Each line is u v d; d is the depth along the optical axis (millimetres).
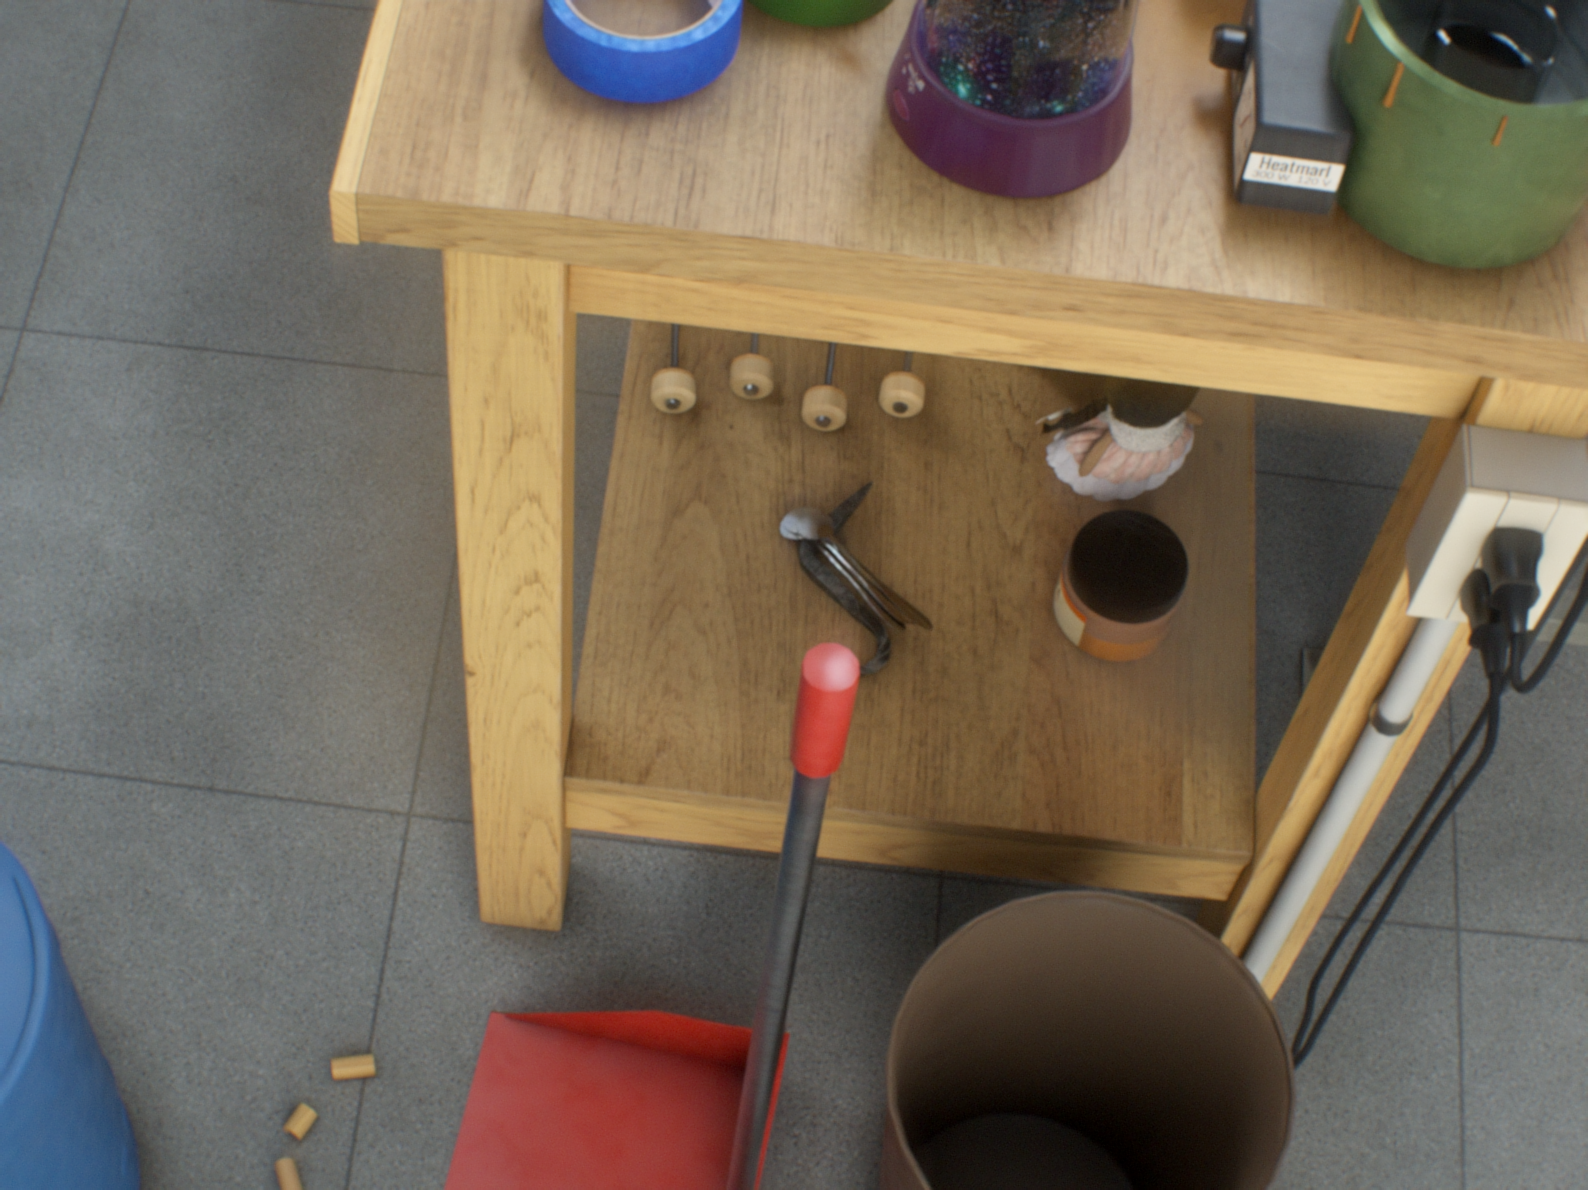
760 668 1833
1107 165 1260
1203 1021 1694
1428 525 1393
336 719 2033
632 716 1805
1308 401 2269
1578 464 1337
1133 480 1889
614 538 1879
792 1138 1885
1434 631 1474
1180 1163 1790
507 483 1467
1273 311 1237
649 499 1899
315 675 2052
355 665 2059
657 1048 1906
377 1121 1865
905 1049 1658
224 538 2110
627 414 1936
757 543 1886
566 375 1411
